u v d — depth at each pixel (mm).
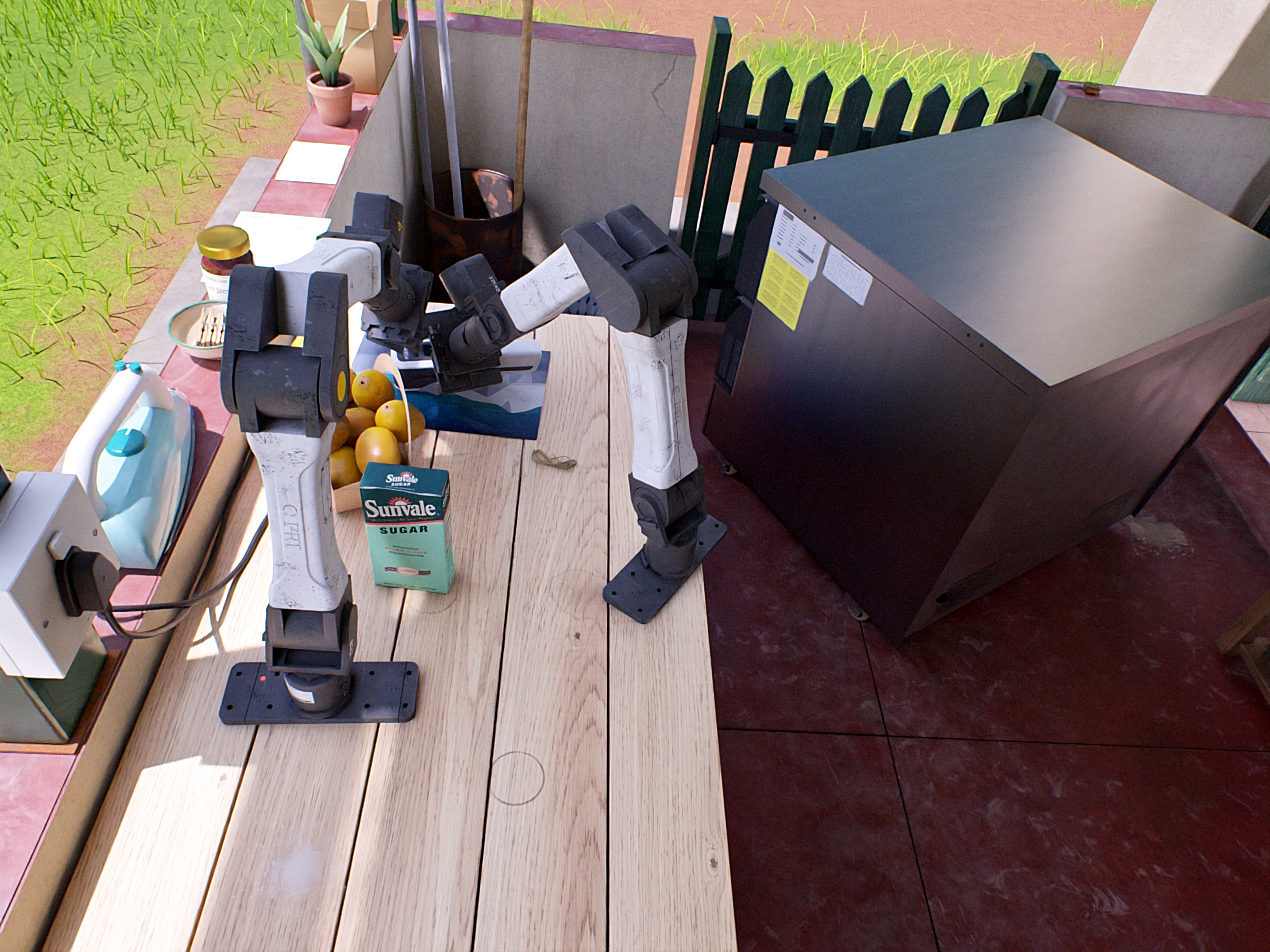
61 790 784
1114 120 2335
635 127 2330
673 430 978
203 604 1013
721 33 2161
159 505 959
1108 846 1751
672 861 866
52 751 802
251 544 1071
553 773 916
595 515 1175
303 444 748
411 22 1965
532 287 1014
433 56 2194
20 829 757
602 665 1014
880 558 1909
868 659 2008
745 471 2261
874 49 4659
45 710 764
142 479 951
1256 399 2854
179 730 905
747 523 2259
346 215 1655
